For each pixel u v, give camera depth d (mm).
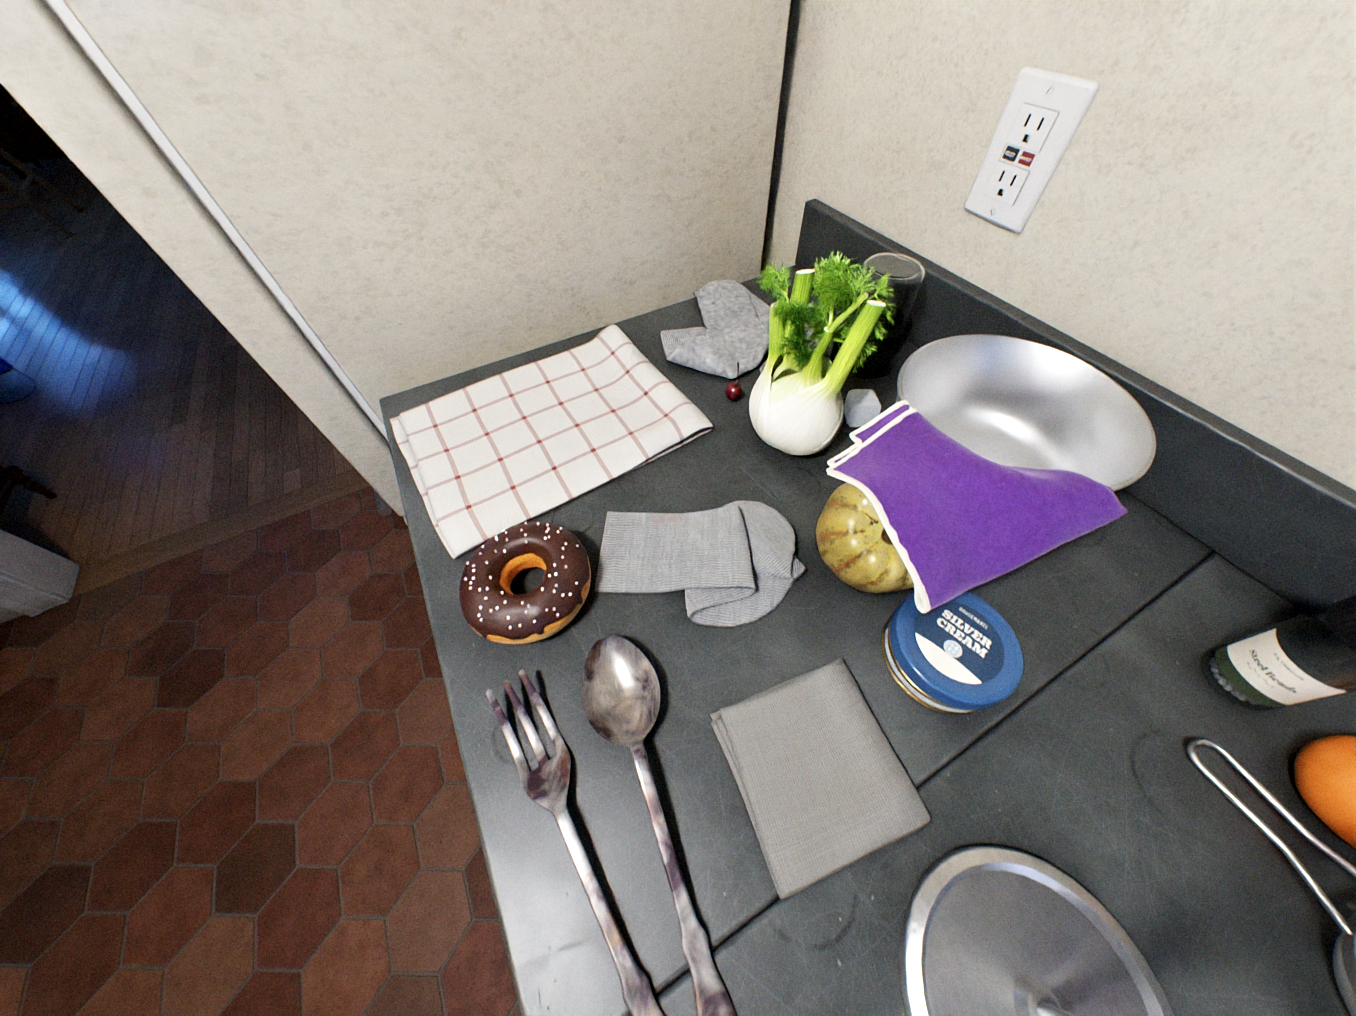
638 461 472
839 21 525
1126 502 437
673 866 271
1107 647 355
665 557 402
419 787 1089
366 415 628
